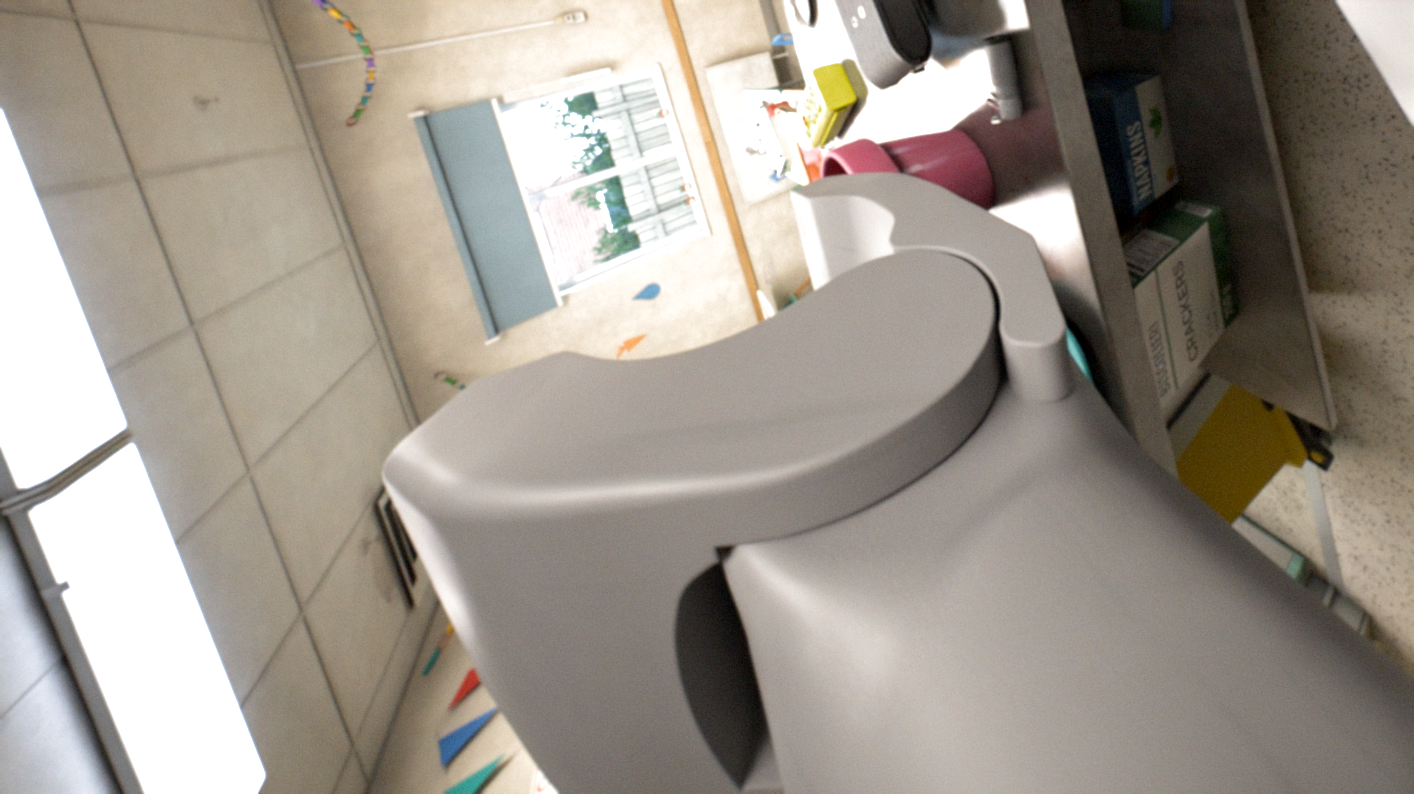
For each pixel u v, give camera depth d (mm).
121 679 1309
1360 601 1291
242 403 1953
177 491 1641
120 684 1307
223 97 2310
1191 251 638
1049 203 408
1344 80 1031
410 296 3036
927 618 59
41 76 1619
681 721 76
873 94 649
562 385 92
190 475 1693
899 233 120
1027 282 96
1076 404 85
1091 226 389
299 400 2218
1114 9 752
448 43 3236
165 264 1825
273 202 2414
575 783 85
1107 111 658
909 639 58
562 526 69
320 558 2083
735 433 74
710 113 4081
